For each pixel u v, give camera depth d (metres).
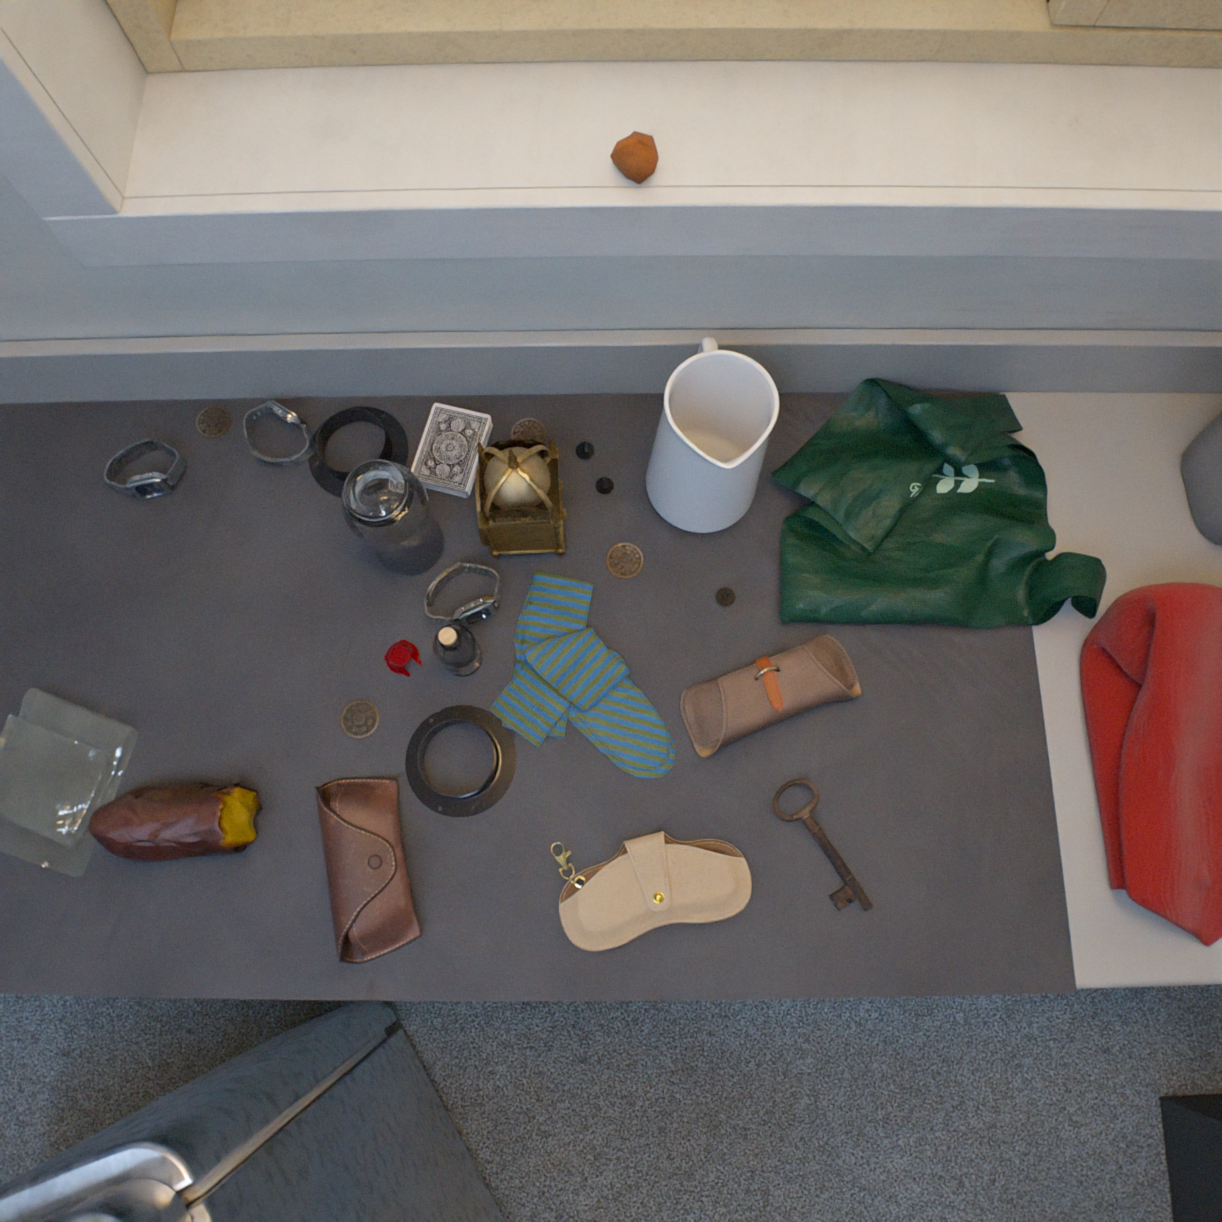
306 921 0.840
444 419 0.957
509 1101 1.606
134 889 0.848
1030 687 0.893
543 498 0.809
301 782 0.874
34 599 0.926
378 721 0.887
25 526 0.947
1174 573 0.924
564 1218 1.555
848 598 0.890
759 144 0.709
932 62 0.730
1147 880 0.803
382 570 0.931
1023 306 0.856
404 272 0.804
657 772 0.872
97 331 0.887
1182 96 0.721
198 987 0.825
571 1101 1.606
